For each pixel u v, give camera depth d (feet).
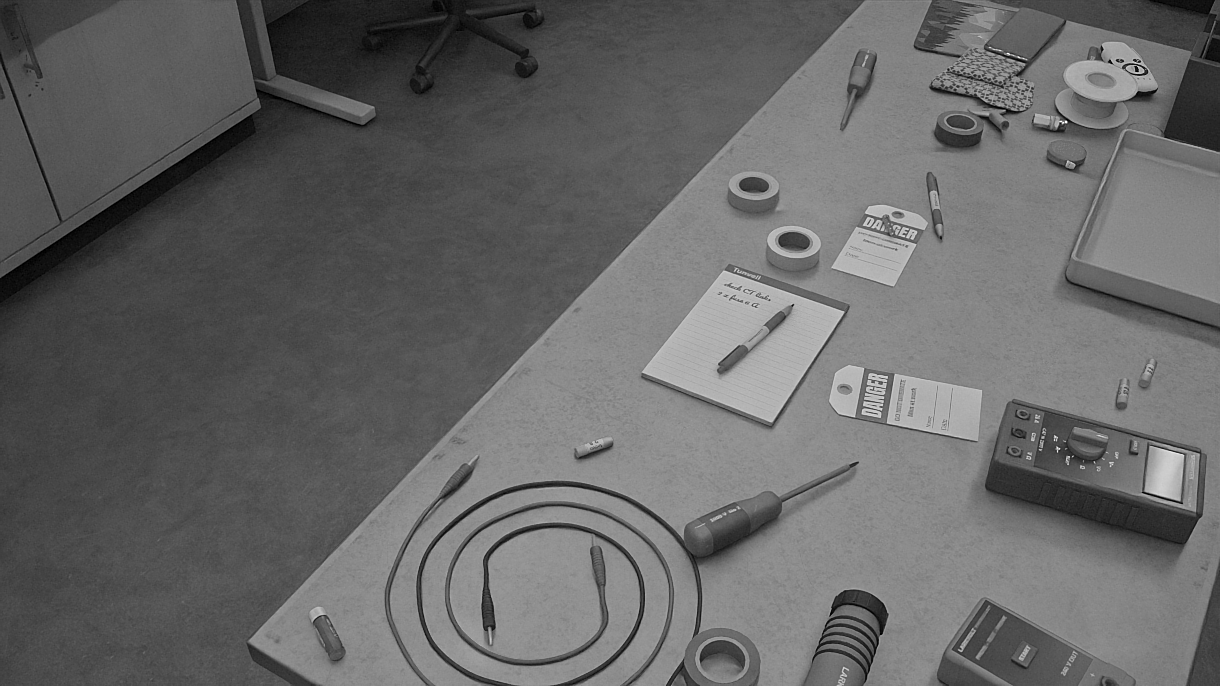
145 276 8.937
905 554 3.475
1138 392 3.978
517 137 10.366
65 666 6.391
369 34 11.483
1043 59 5.702
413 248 9.179
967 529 3.544
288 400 7.934
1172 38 11.751
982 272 4.466
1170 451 3.585
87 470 7.465
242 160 10.120
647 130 10.443
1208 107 4.976
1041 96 5.439
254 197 9.706
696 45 11.612
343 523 7.144
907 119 5.286
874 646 3.114
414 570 3.439
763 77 11.139
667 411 3.921
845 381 4.016
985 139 5.162
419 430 7.724
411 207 9.587
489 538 3.527
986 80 5.470
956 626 3.286
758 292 4.344
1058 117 5.191
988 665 3.040
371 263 9.041
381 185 9.824
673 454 3.778
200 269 8.997
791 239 4.578
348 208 9.582
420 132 10.436
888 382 4.011
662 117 10.606
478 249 9.166
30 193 8.491
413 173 9.954
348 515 7.191
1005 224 4.694
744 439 3.825
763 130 5.217
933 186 4.835
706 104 10.772
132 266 9.030
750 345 4.089
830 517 3.582
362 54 11.509
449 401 7.923
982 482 3.683
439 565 3.453
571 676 3.175
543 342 4.178
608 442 3.779
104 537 7.062
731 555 3.477
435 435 7.690
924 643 3.246
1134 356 4.113
